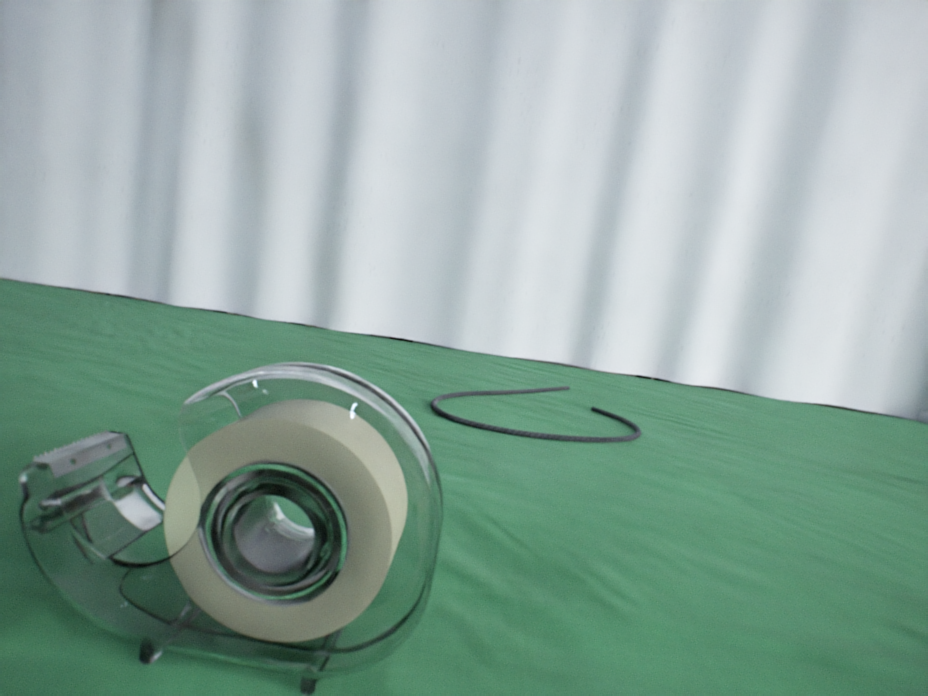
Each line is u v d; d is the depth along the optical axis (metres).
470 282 0.712
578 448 0.333
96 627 0.123
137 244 0.732
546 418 0.401
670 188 0.709
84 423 0.247
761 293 0.722
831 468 0.384
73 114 0.701
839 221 0.696
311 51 0.685
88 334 0.445
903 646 0.168
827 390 0.749
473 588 0.163
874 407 0.746
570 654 0.140
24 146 0.698
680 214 0.715
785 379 0.721
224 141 0.708
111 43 0.694
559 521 0.221
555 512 0.230
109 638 0.121
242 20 0.689
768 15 0.667
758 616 0.172
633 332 0.735
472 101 0.690
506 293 0.713
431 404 0.377
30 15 0.674
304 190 0.711
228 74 0.696
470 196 0.701
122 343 0.431
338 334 0.684
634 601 0.170
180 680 0.112
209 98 0.693
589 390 0.556
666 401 0.562
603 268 0.717
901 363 0.732
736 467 0.347
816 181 0.687
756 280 0.724
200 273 0.725
